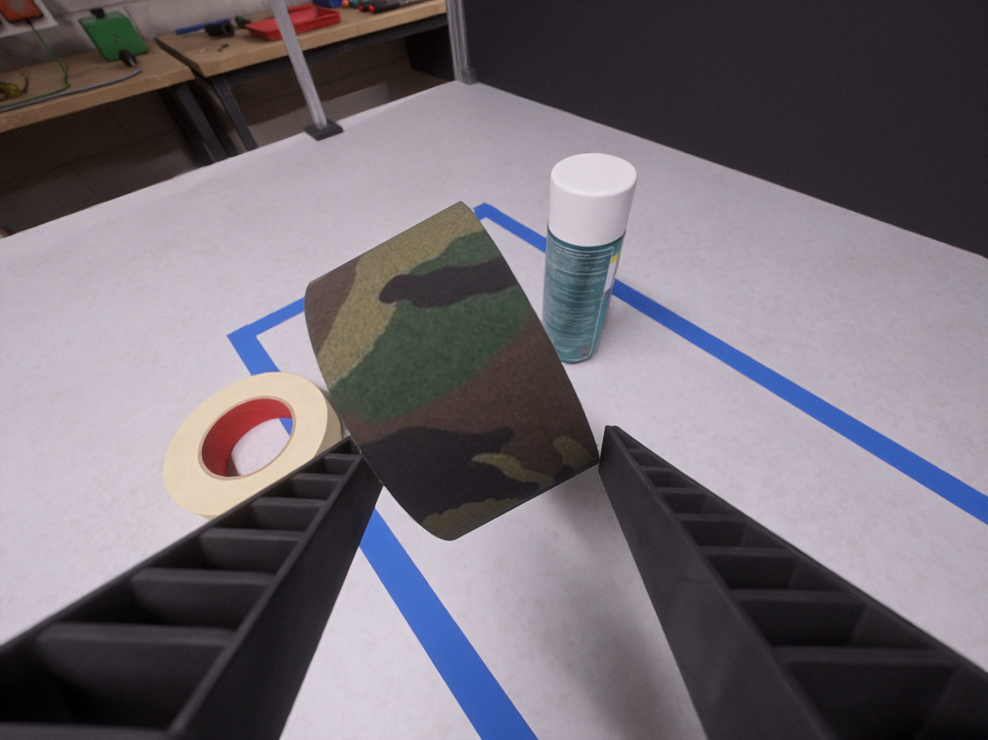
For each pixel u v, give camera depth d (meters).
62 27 1.363
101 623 0.057
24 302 0.524
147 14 1.474
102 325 0.486
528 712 0.243
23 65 1.354
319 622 0.075
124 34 1.296
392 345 0.097
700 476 0.327
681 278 0.477
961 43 0.400
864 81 0.466
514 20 0.780
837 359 0.391
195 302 0.503
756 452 0.337
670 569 0.079
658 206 0.576
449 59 1.905
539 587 0.284
